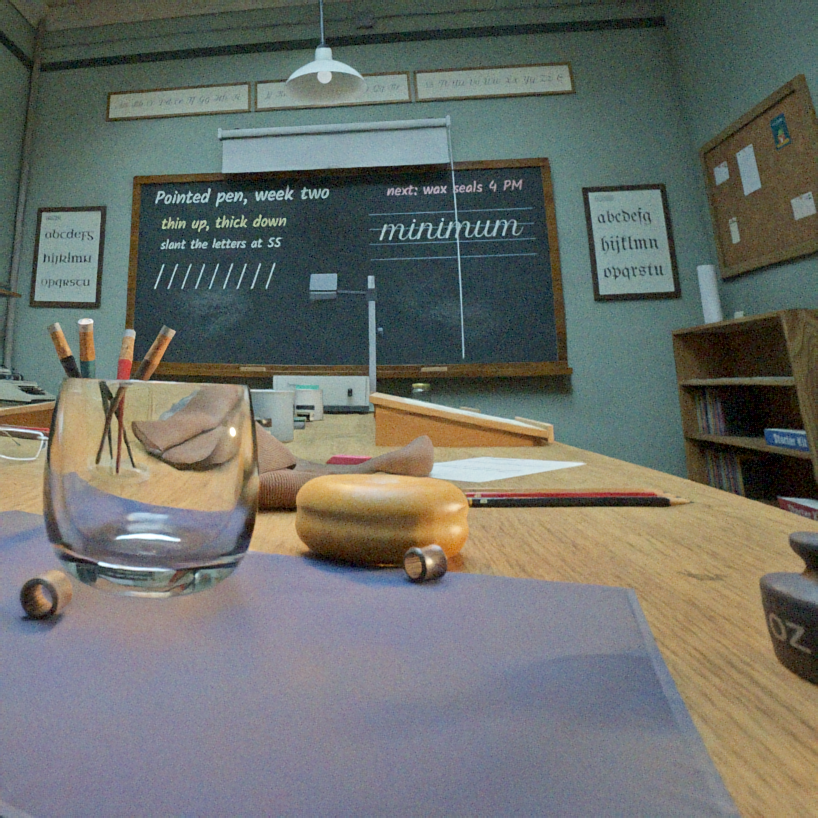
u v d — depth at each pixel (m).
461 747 0.144
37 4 4.658
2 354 4.144
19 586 0.264
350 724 0.155
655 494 0.461
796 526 0.378
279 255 3.878
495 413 3.306
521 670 0.184
